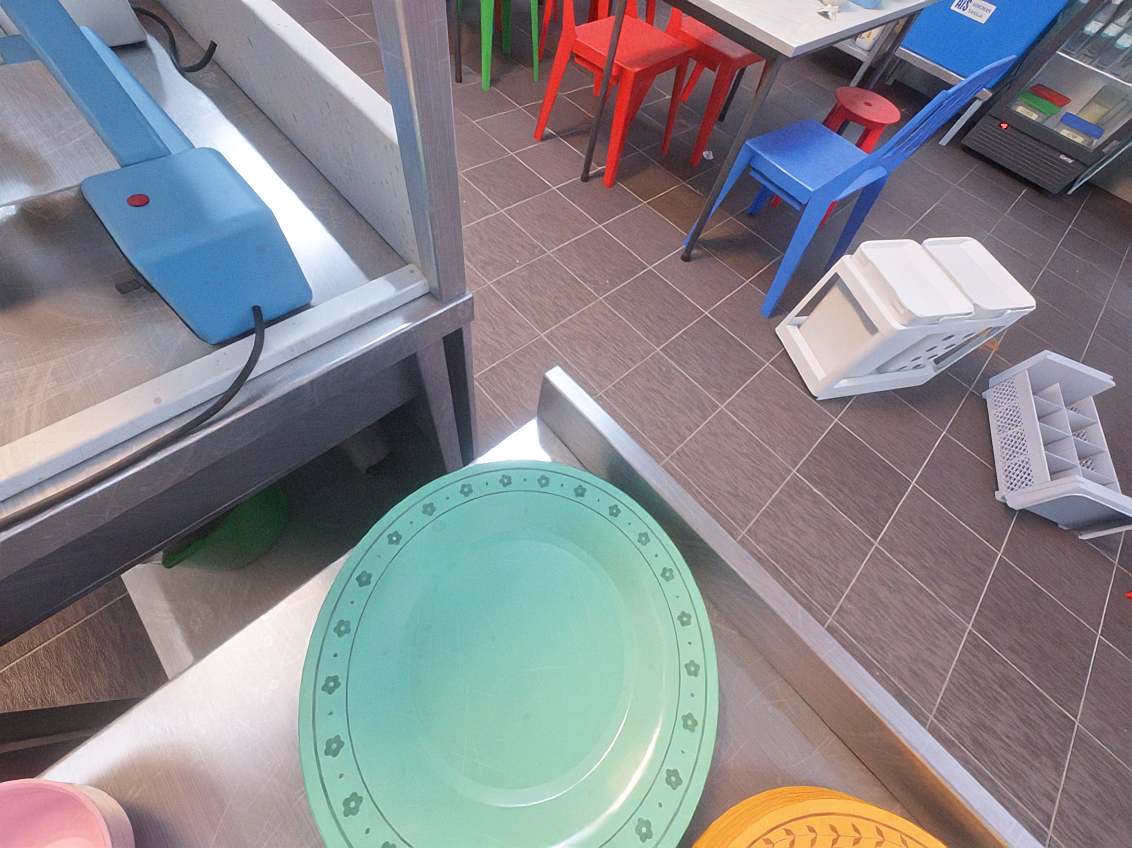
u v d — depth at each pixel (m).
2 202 0.311
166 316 0.354
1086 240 2.375
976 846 0.262
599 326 1.550
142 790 0.252
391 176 0.338
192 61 0.538
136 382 0.322
